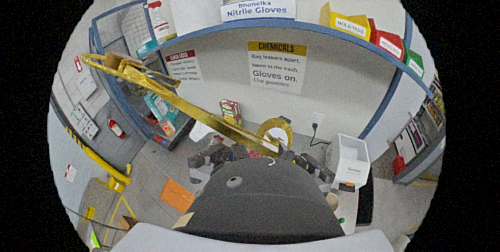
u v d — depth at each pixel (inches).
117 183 45.29
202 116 5.44
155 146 30.39
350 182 15.13
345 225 12.88
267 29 15.04
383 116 19.61
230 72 24.30
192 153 28.07
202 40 20.15
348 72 14.02
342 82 15.81
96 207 23.97
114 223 29.55
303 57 16.18
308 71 17.68
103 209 29.82
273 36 15.64
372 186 19.73
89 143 30.38
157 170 62.00
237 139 6.11
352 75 13.92
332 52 13.29
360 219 17.73
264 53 18.44
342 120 20.87
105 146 43.64
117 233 25.21
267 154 6.96
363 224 13.80
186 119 32.67
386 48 3.97
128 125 61.62
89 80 22.35
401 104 13.43
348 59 12.56
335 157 18.52
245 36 17.23
